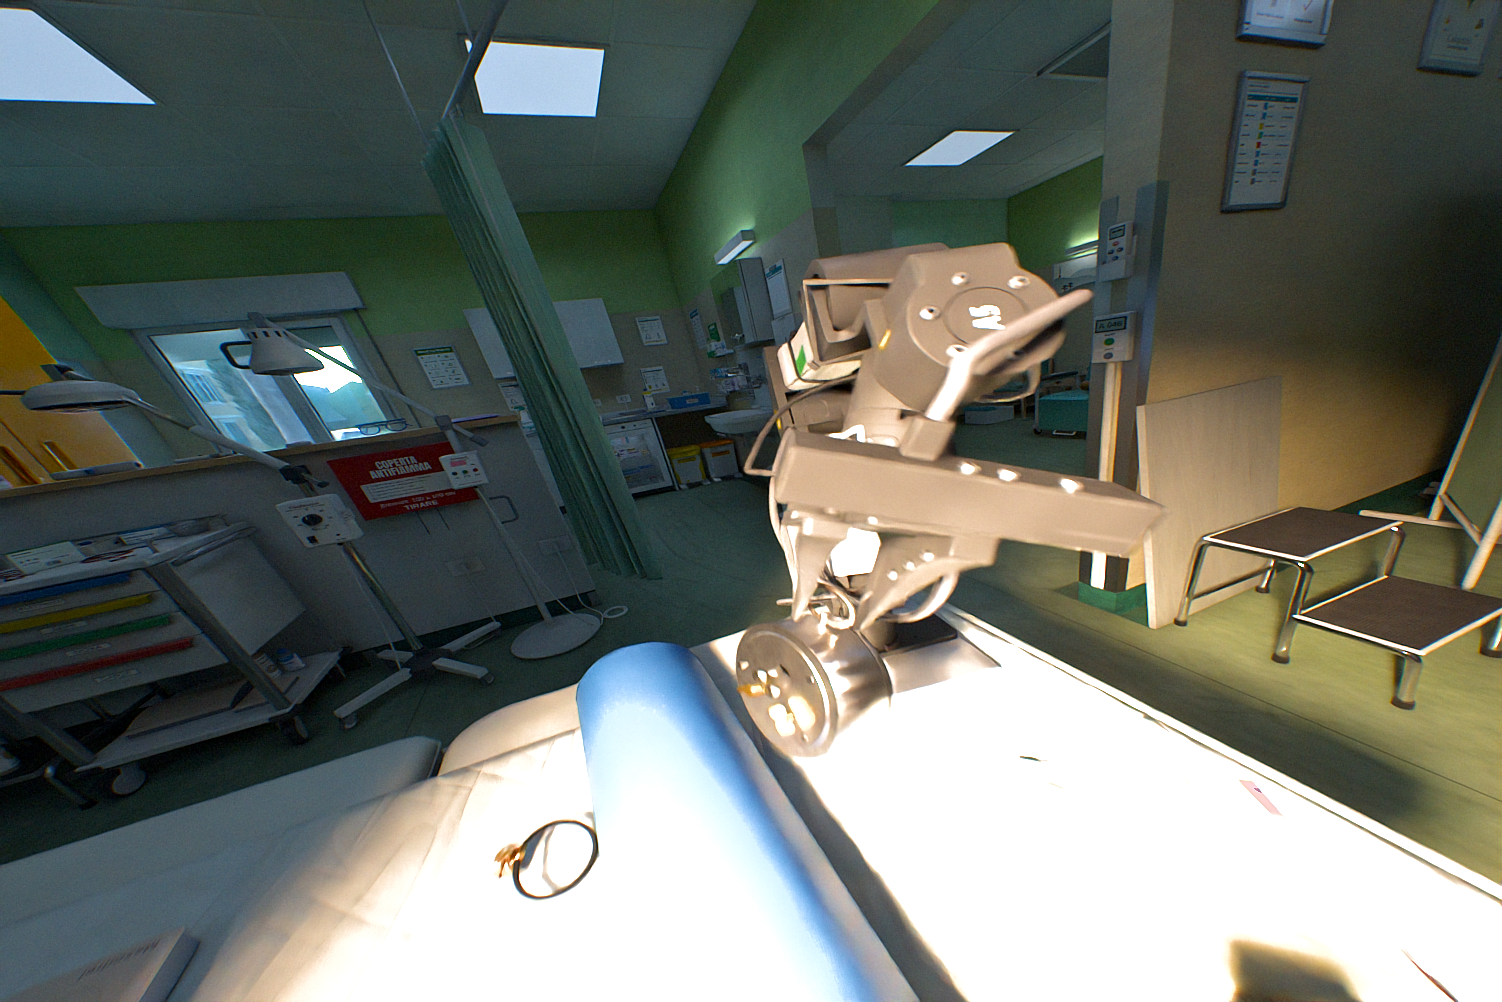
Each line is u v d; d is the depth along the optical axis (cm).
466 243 145.9
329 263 341.4
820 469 15.2
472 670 161.9
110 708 164.5
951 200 496.9
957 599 177.2
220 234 317.7
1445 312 169.3
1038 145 387.2
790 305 261.0
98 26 164.9
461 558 189.8
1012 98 305.2
